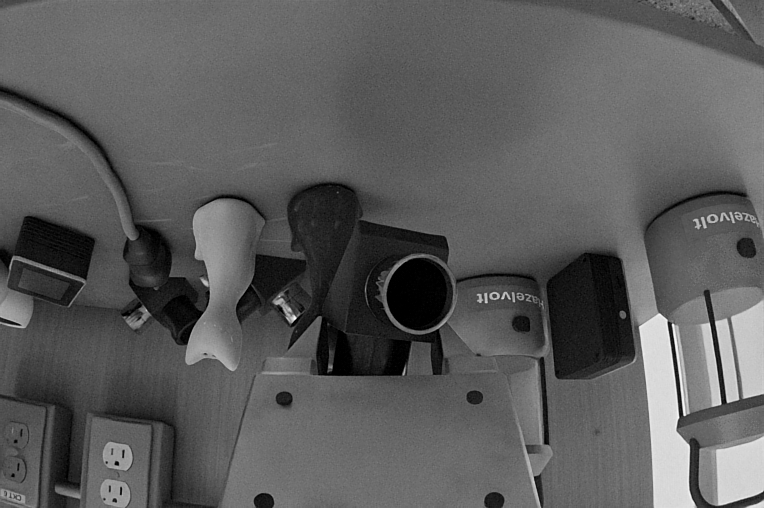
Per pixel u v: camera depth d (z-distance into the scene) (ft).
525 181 1.066
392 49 0.753
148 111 0.869
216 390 1.778
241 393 1.783
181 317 1.512
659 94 0.792
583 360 1.295
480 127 0.915
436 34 0.722
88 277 1.587
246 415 0.568
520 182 1.070
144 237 1.217
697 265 1.024
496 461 0.501
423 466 0.501
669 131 0.880
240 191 1.119
